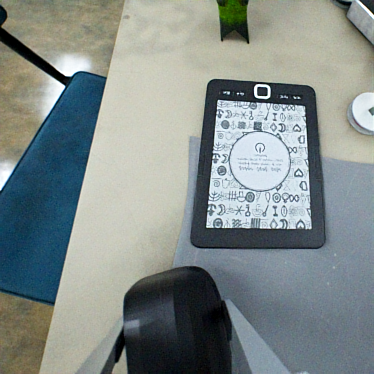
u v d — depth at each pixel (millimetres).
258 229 227
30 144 501
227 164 246
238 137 257
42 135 506
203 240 219
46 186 476
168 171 248
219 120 262
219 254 226
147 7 310
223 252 227
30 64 1043
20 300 784
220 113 265
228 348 177
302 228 232
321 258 234
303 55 312
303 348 210
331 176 262
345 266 234
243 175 244
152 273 218
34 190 472
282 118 271
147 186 241
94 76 564
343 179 262
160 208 236
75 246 218
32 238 446
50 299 423
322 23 332
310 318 218
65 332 199
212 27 311
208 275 197
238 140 256
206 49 299
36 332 763
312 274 229
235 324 148
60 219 461
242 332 139
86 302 206
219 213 229
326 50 318
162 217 234
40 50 1069
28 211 460
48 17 1125
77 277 211
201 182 236
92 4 1174
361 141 282
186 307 153
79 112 530
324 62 312
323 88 299
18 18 1107
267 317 215
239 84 279
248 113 268
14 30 1086
